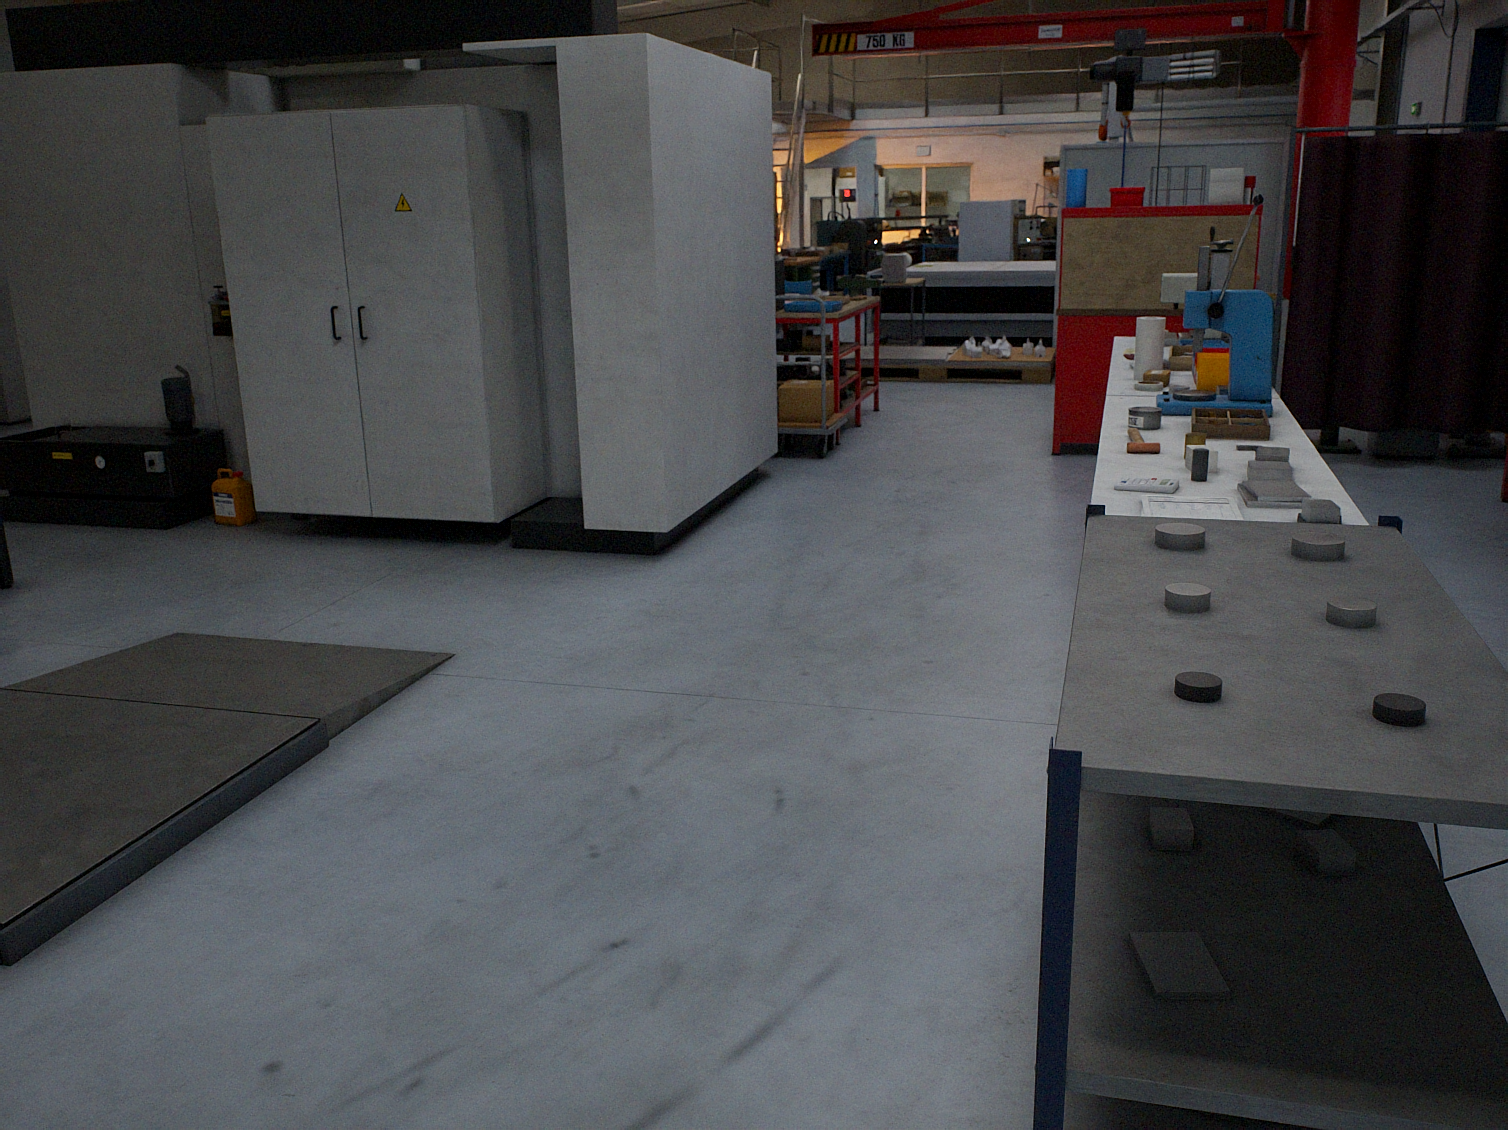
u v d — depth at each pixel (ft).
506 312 20.123
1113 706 5.632
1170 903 6.670
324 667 15.046
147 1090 8.044
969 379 37.638
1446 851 10.581
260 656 15.537
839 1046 8.317
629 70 17.722
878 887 10.221
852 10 85.047
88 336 23.535
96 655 15.984
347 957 9.425
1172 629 6.603
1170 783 4.981
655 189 18.179
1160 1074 5.382
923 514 22.139
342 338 19.978
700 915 9.876
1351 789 4.810
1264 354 13.972
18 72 22.470
